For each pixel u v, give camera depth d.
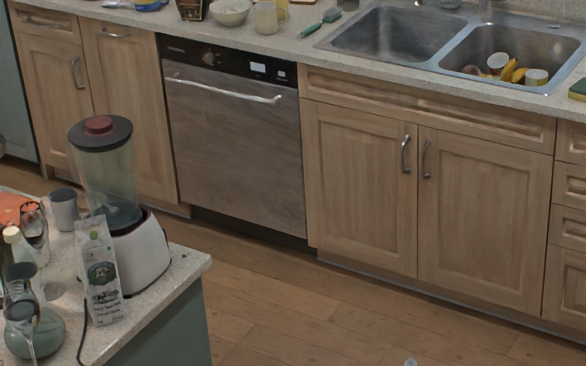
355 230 3.765
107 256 2.237
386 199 3.615
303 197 3.835
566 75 3.226
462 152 3.346
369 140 3.534
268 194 3.925
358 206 3.701
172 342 2.512
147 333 2.412
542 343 3.549
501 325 3.641
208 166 4.030
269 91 3.676
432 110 3.335
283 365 3.532
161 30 3.778
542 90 3.153
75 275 2.493
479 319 3.675
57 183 4.639
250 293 3.880
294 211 3.894
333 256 3.981
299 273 3.966
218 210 4.120
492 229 3.429
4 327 2.341
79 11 3.963
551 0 3.592
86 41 4.057
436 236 3.572
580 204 3.200
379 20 3.812
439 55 3.404
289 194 3.865
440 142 3.374
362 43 3.751
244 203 4.020
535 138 3.180
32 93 4.393
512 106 3.138
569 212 3.236
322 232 3.858
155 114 4.043
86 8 3.943
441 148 3.383
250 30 3.675
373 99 3.447
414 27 3.772
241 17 3.678
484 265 3.520
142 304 2.382
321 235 3.869
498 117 3.218
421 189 3.509
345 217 3.761
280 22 3.655
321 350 3.585
